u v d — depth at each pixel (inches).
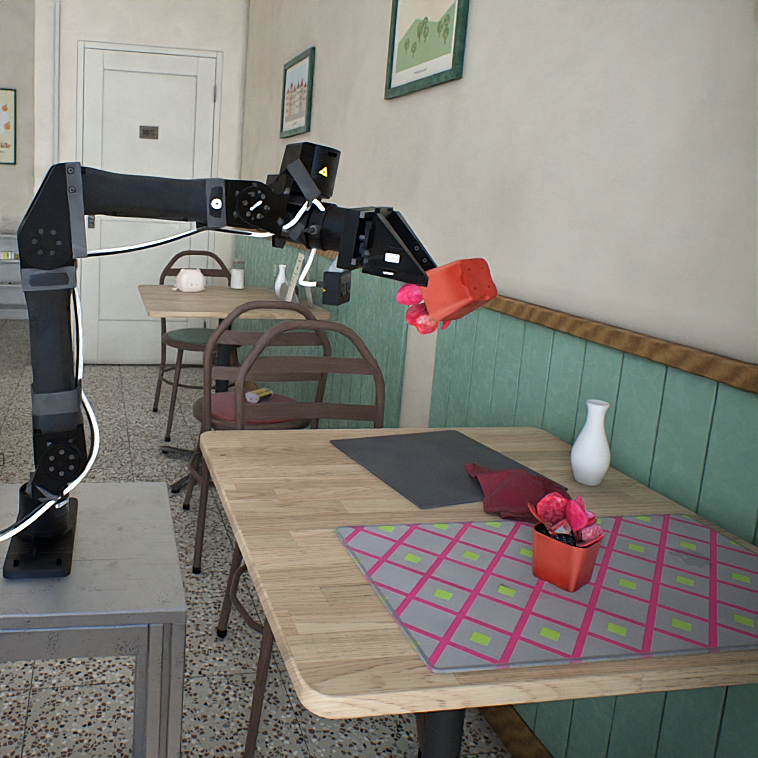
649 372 45.24
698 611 29.80
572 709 52.01
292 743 59.18
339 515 37.49
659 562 33.80
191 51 170.94
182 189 32.60
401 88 82.49
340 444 47.73
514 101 61.32
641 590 31.24
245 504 38.29
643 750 45.17
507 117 62.32
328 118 110.72
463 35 69.49
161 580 31.30
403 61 82.88
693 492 41.77
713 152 41.42
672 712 42.98
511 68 61.85
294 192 35.06
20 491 33.75
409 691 24.36
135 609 29.07
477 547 34.45
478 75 67.21
